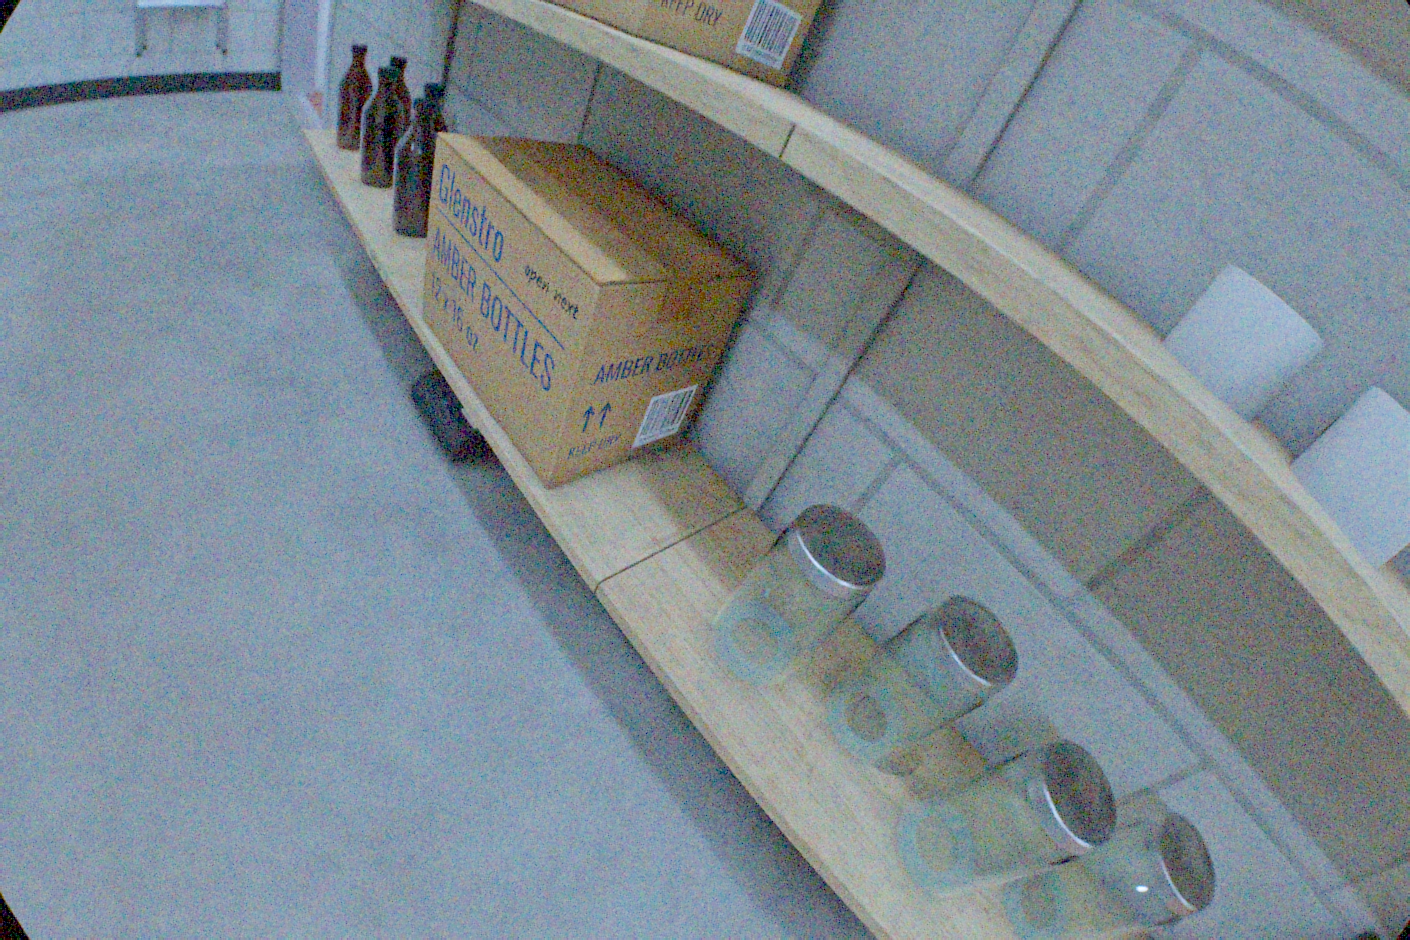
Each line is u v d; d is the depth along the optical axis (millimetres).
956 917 371
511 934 547
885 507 524
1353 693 263
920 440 479
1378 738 249
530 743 730
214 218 1252
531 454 538
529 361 487
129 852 405
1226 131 254
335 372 1062
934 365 450
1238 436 159
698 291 471
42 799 377
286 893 471
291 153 1678
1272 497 145
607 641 895
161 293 992
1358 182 206
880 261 456
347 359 1101
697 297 477
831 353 505
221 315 1030
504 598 875
